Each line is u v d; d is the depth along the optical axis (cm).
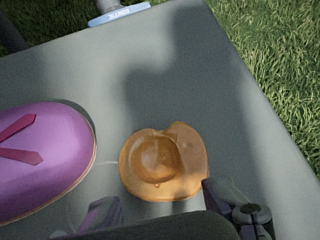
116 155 23.1
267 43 114.9
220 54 26.4
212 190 11.3
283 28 117.4
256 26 118.4
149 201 19.4
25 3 133.0
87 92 25.7
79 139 21.6
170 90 25.2
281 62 110.6
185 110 24.3
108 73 26.4
